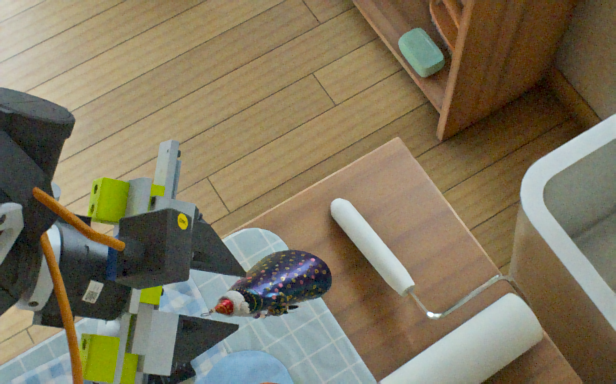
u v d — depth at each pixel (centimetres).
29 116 59.0
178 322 68.8
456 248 106.5
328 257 106.2
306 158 195.1
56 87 202.4
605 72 181.6
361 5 199.4
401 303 104.0
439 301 104.0
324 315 100.2
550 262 110.4
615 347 106.5
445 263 105.8
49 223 61.2
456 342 96.8
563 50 190.7
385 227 107.6
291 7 210.2
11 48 206.5
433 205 108.7
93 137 197.5
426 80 192.0
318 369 97.8
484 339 96.6
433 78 192.1
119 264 61.7
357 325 103.0
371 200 109.0
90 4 211.0
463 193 191.7
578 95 193.5
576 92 193.8
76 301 64.7
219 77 203.1
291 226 107.8
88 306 65.3
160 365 67.6
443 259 106.0
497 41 171.5
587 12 177.0
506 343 96.8
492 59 176.7
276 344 98.9
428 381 94.9
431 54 190.4
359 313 103.5
